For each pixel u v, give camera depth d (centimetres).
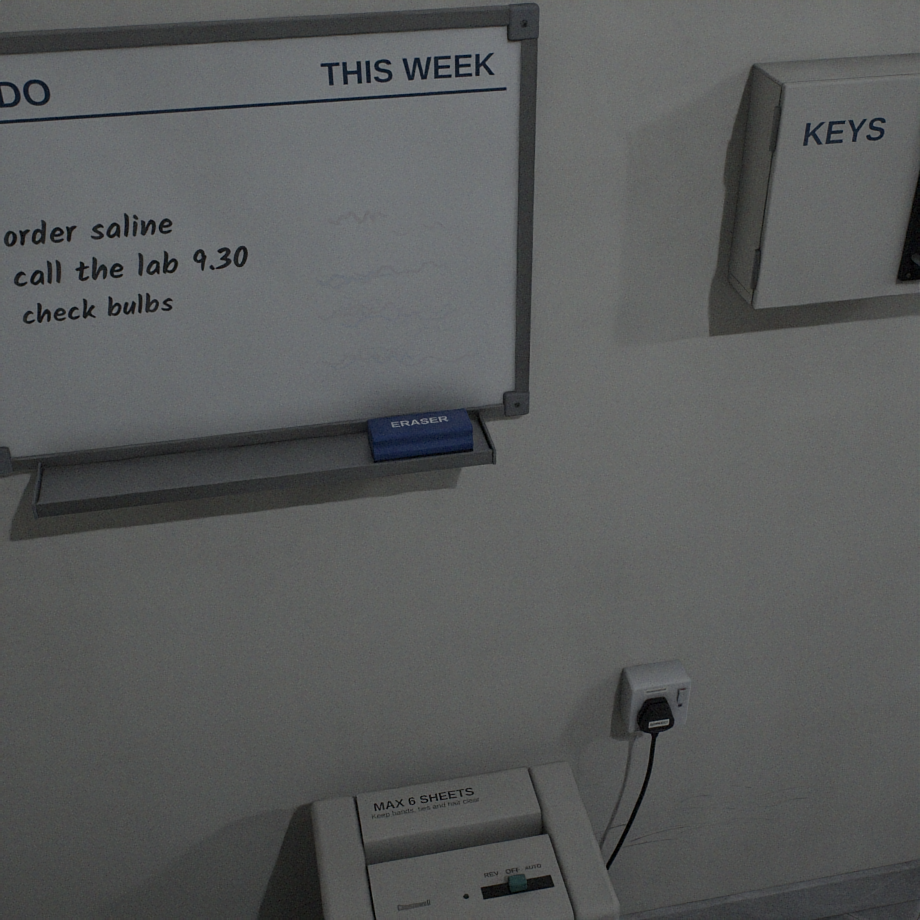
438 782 162.0
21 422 125.7
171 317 122.7
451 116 117.2
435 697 161.8
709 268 133.9
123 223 116.3
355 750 164.2
